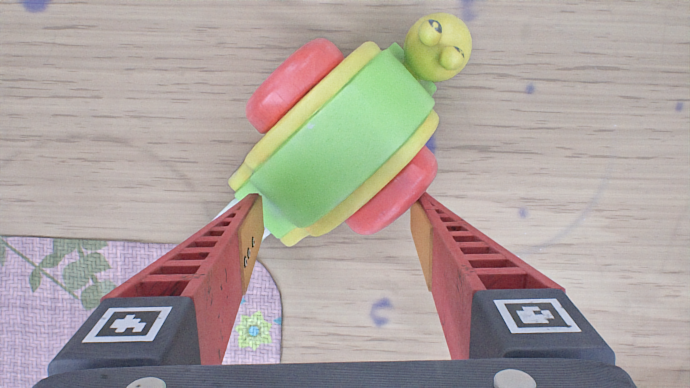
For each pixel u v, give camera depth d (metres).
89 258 0.238
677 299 0.241
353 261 0.240
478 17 0.228
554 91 0.232
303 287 0.241
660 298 0.241
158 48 0.230
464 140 0.234
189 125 0.233
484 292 0.114
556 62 0.230
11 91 0.232
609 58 0.230
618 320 0.242
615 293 0.241
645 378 0.245
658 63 0.230
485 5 0.228
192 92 0.232
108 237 0.238
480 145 0.234
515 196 0.236
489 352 0.102
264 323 0.241
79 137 0.234
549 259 0.239
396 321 0.243
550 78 0.231
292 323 0.243
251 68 0.231
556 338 0.097
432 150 0.234
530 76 0.231
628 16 0.228
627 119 0.233
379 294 0.241
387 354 0.244
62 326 0.241
